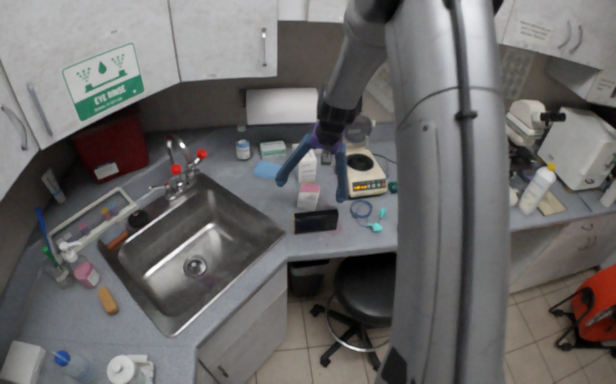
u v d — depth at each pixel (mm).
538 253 1430
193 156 1243
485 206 174
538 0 750
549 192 1252
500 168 177
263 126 1330
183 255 1145
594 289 1292
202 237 1217
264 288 967
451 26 174
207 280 1073
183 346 714
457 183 176
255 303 963
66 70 544
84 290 791
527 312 1716
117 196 1002
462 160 175
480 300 171
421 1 181
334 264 2001
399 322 220
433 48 180
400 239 229
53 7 454
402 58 210
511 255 1653
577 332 1532
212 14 717
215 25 739
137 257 1007
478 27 174
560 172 1314
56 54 509
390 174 1285
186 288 1040
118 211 1032
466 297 165
